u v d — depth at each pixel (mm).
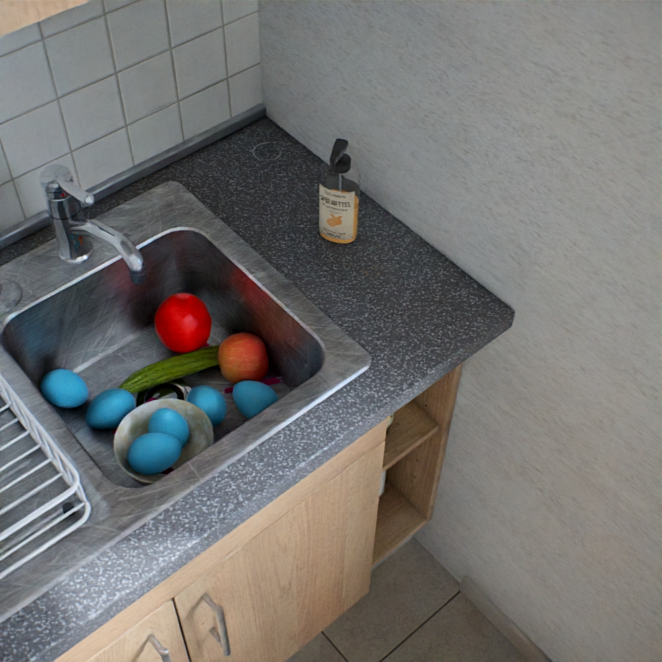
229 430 1456
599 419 1381
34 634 1072
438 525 2012
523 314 1396
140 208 1522
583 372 1354
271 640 1677
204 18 1474
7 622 1080
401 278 1438
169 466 1341
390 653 1973
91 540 1146
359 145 1508
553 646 1876
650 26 974
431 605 2042
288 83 1581
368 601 2045
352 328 1373
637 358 1249
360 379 1314
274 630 1656
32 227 1473
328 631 2000
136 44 1416
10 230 1456
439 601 2048
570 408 1424
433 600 2049
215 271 1521
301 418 1270
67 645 1087
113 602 1100
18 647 1062
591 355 1321
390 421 1669
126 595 1111
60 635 1072
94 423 1423
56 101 1381
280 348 1465
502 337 1469
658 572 1462
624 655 1674
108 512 1171
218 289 1544
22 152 1395
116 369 1527
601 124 1093
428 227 1474
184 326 1484
